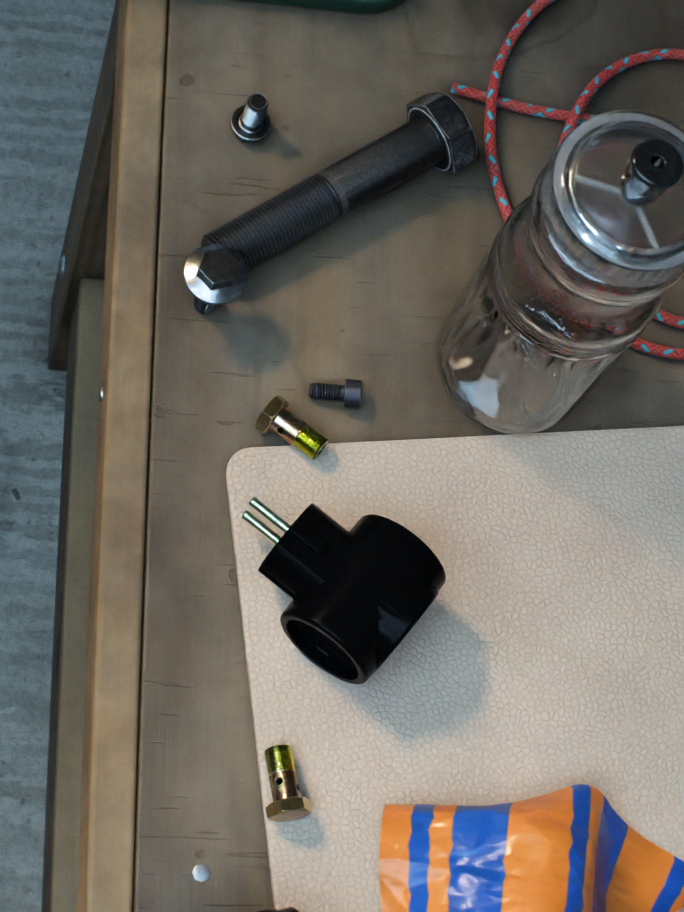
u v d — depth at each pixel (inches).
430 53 43.71
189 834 37.86
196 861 37.73
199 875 37.65
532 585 40.29
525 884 36.54
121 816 37.74
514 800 38.92
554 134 43.62
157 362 40.54
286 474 40.12
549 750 39.34
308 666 39.03
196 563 39.45
